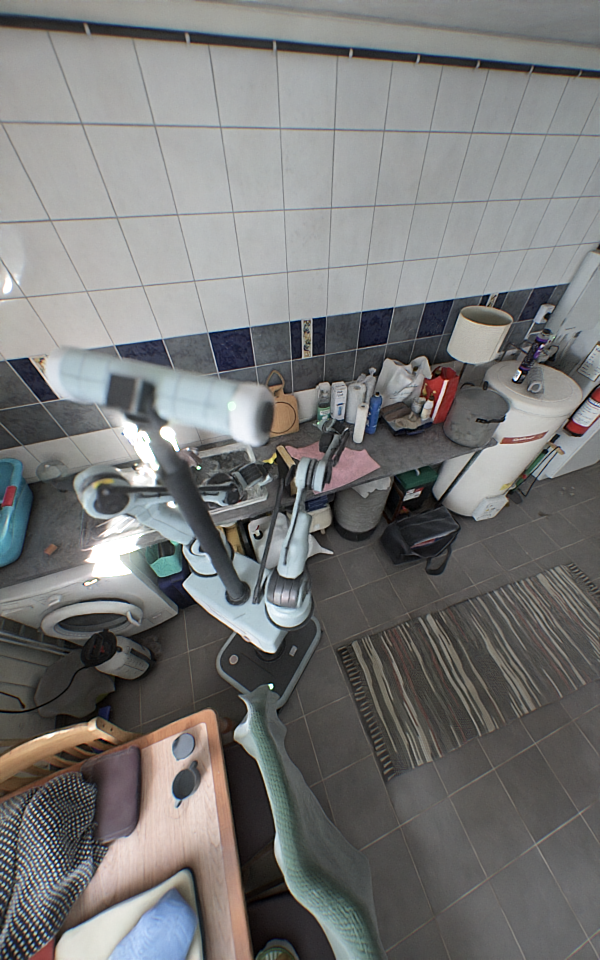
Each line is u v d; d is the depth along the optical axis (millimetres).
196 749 1119
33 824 890
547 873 1419
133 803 997
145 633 2031
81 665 1686
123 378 403
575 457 2670
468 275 1642
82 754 1151
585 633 2086
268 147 1029
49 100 821
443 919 1331
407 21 912
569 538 2568
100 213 1004
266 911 1046
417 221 1359
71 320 1182
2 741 1205
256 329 1455
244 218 1142
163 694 1821
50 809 919
